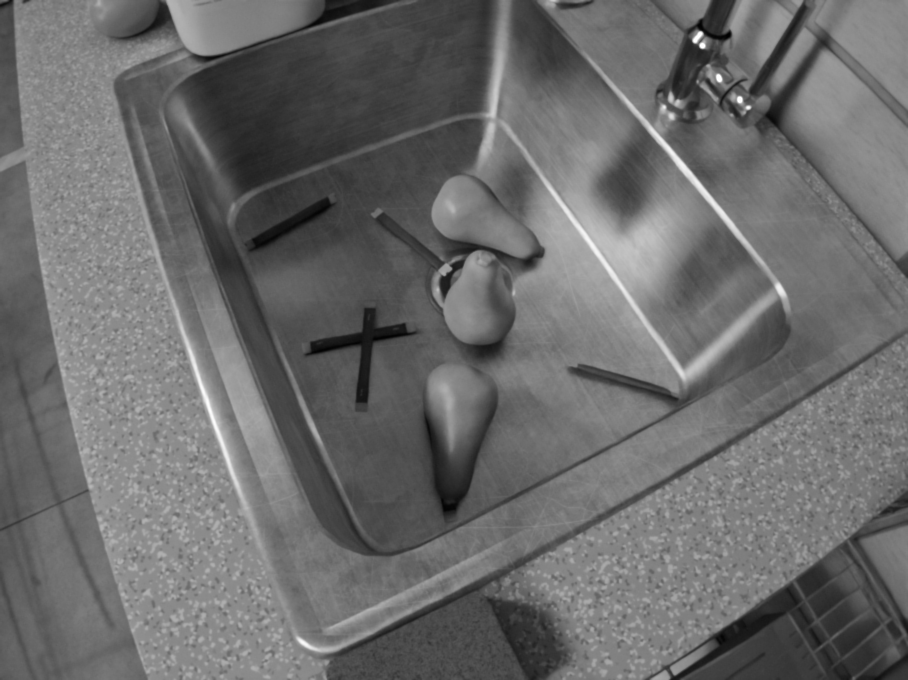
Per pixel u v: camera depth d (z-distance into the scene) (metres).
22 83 0.537
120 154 0.497
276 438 0.395
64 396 1.344
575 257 0.670
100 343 0.421
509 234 0.636
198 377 0.409
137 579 0.354
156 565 0.358
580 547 0.375
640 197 0.574
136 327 0.427
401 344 0.617
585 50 0.566
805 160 0.523
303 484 0.394
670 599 0.362
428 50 0.652
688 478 0.396
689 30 0.473
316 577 0.359
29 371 1.366
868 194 0.492
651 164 0.542
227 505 0.377
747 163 0.514
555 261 0.666
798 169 0.518
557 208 0.697
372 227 0.677
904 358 0.440
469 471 0.532
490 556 0.367
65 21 0.579
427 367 0.608
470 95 0.732
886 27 0.408
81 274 0.445
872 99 0.449
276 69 0.584
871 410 0.421
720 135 0.526
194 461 0.388
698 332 0.571
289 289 0.640
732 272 0.502
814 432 0.412
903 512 0.587
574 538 0.377
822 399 0.423
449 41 0.655
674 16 0.610
